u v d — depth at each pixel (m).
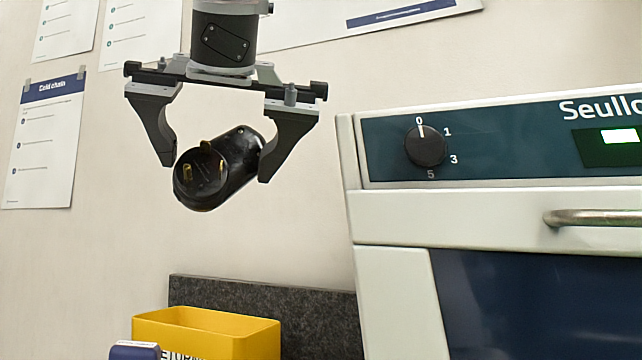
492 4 0.547
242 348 0.399
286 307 0.526
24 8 1.151
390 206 0.271
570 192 0.229
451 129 0.282
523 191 0.240
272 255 0.575
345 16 0.647
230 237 0.615
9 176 0.923
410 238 0.259
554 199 0.231
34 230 0.826
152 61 0.824
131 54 0.863
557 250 0.224
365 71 0.601
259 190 0.618
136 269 0.677
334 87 0.616
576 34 0.489
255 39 0.329
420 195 0.265
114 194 0.755
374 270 0.263
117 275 0.691
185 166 0.334
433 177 0.277
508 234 0.236
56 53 0.998
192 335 0.426
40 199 0.847
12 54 1.098
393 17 0.606
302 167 0.598
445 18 0.571
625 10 0.474
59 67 0.974
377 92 0.582
